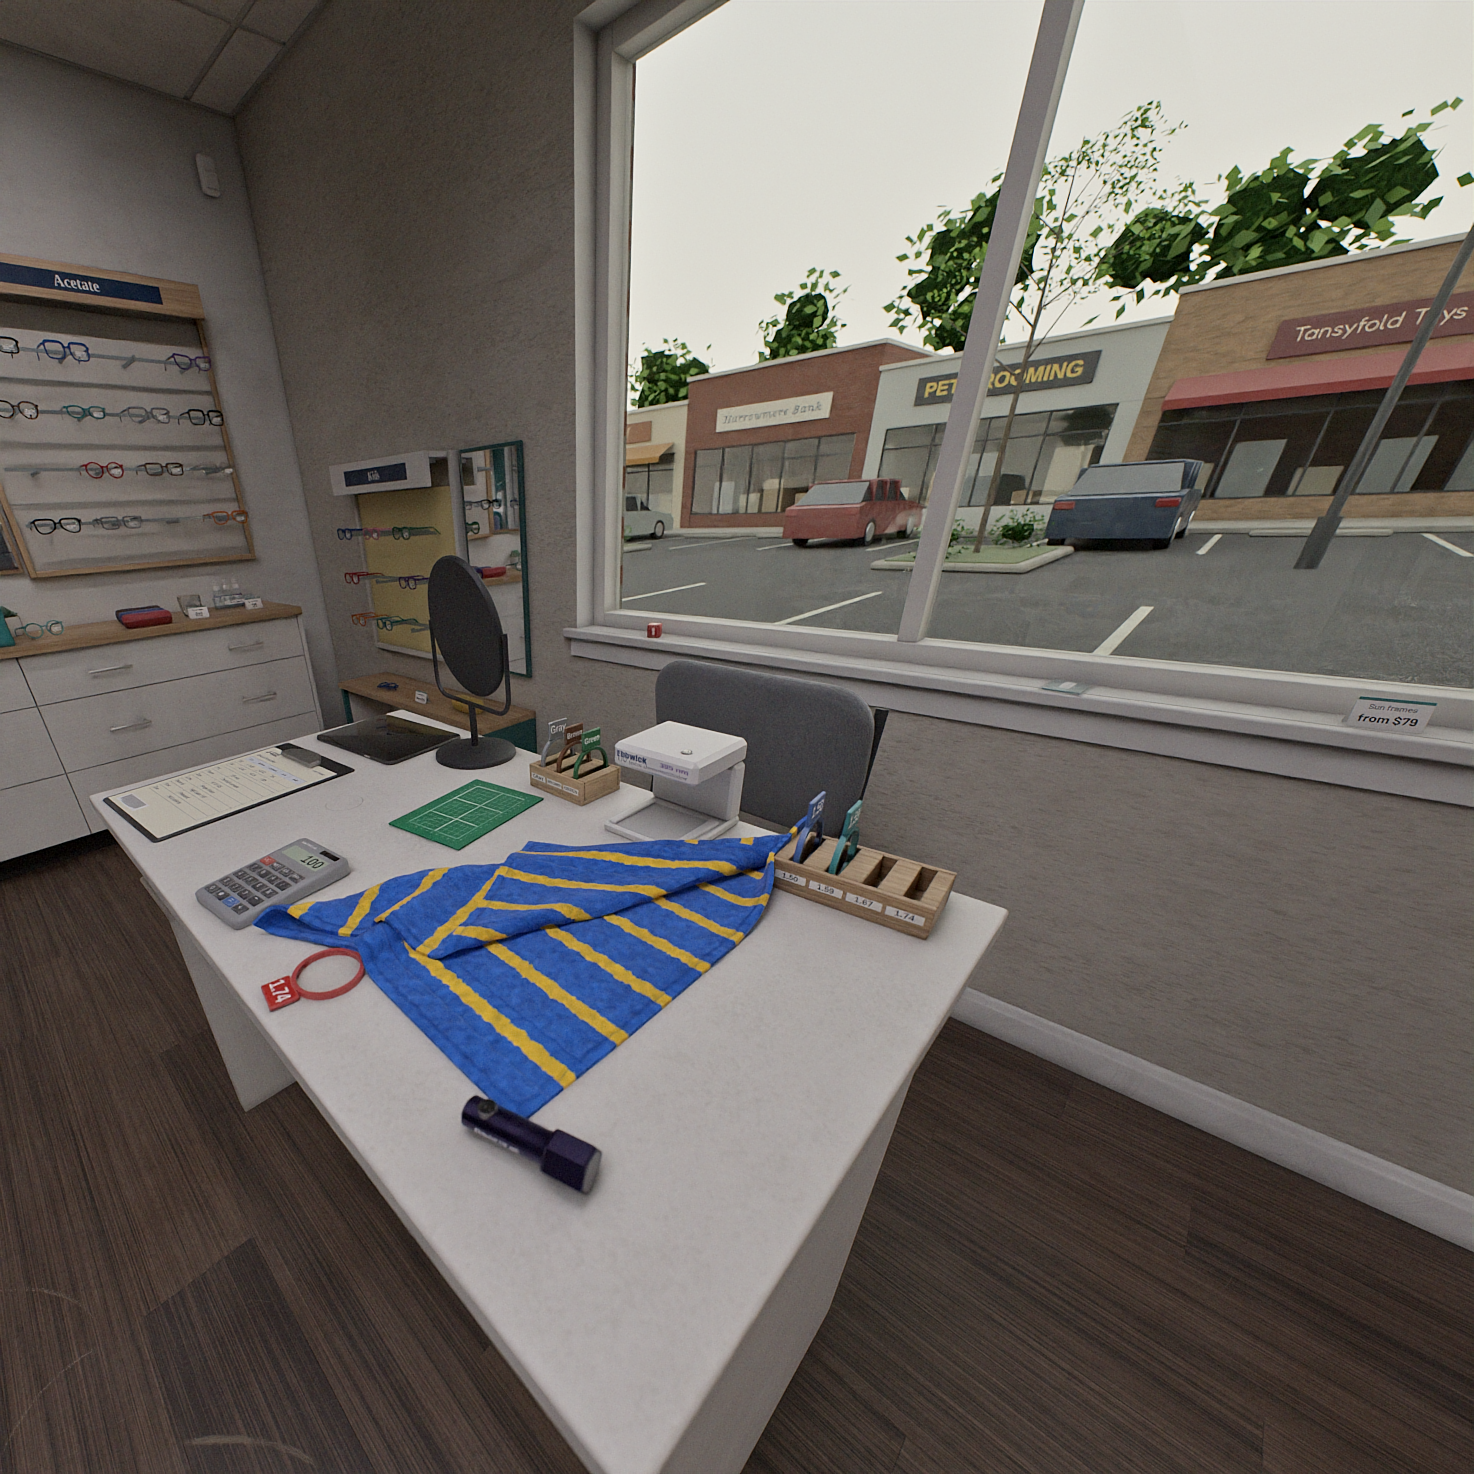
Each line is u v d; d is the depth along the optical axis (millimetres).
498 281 1683
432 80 1616
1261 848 1007
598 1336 315
